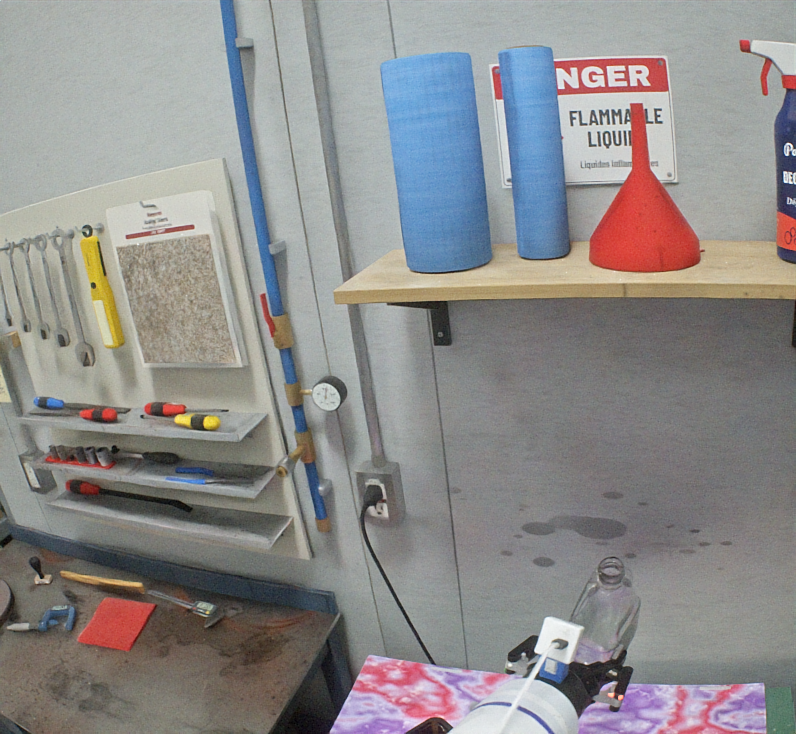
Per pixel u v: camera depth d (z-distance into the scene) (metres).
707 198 0.795
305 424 1.125
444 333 0.995
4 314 1.338
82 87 1.020
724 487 0.961
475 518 1.139
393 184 0.932
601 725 0.932
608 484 1.027
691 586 1.057
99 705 1.083
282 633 1.271
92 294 1.106
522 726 0.473
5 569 1.539
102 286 1.096
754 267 0.661
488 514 1.127
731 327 0.857
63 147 1.088
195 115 0.980
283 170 0.976
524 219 0.766
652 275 0.668
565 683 0.558
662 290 0.643
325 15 0.848
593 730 0.926
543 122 0.710
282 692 1.116
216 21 0.897
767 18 0.651
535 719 0.485
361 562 1.275
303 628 1.280
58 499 1.395
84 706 1.078
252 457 1.208
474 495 1.119
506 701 0.508
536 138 0.717
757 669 1.089
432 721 0.948
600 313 0.915
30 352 1.311
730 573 1.021
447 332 0.993
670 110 0.760
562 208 0.759
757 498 0.948
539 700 0.511
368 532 1.234
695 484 0.976
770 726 0.824
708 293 0.627
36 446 1.498
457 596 1.234
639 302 0.889
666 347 0.903
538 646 0.554
